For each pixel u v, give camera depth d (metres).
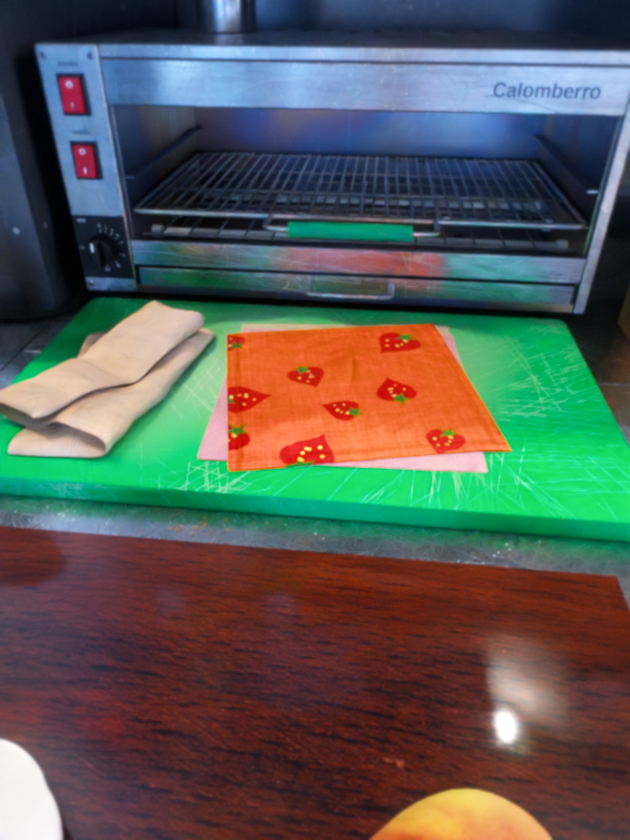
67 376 0.506
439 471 0.449
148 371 0.543
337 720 0.313
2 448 0.470
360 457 0.458
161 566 0.396
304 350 0.592
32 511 0.439
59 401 0.471
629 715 0.316
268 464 0.452
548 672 0.335
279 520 0.433
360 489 0.433
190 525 0.428
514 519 0.415
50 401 0.467
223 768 0.293
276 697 0.323
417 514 0.422
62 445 0.463
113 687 0.327
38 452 0.460
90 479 0.440
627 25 0.988
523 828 0.213
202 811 0.278
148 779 0.289
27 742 0.303
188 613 0.366
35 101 0.640
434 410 0.508
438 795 0.233
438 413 0.505
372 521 0.430
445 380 0.548
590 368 0.608
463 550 0.410
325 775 0.291
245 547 0.409
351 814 0.277
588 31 0.998
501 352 0.597
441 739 0.305
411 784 0.288
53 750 0.300
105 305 0.682
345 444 0.470
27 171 0.630
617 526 0.409
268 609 0.369
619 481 0.441
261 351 0.590
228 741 0.304
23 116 0.620
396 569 0.394
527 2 0.985
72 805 0.280
